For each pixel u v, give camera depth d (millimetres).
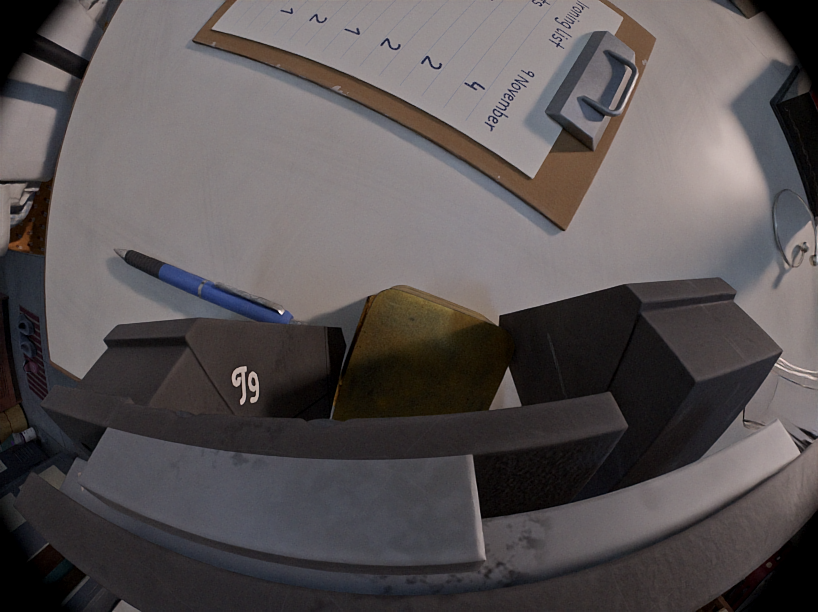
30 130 152
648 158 127
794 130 101
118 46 119
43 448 1069
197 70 125
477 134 125
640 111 124
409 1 115
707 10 102
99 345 147
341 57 121
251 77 126
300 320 142
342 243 137
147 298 142
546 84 120
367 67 121
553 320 71
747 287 133
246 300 132
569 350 62
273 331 71
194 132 130
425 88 123
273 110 129
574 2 111
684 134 123
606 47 109
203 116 129
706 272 134
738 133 119
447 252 137
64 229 138
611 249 134
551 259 136
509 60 119
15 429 923
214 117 129
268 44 120
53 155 208
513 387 144
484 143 126
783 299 133
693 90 118
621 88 116
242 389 55
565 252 135
